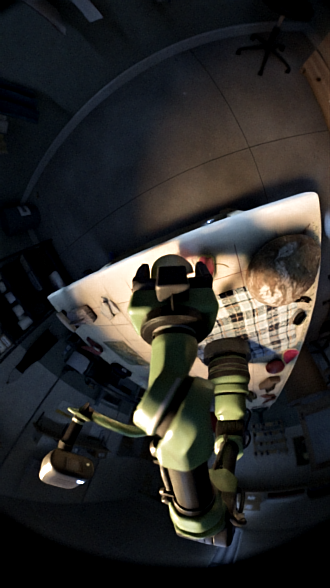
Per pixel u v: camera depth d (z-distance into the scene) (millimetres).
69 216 1316
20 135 520
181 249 297
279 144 663
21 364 881
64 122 720
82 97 577
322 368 1522
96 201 1179
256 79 440
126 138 872
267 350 398
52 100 447
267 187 844
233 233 259
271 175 793
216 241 274
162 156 909
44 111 490
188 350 91
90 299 454
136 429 178
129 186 1066
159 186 1026
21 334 1045
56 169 1079
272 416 1411
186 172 938
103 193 1132
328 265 936
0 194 859
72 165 1040
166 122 771
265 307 317
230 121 680
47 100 421
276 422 1256
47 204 1306
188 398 56
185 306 114
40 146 785
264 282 205
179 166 925
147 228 1208
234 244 268
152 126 801
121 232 1276
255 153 752
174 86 603
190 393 59
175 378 69
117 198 1132
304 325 318
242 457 961
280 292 203
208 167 887
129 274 357
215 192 962
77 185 1134
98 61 333
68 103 559
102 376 1879
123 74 519
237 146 763
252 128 665
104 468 762
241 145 751
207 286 149
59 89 397
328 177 630
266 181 826
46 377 1089
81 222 1318
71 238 1447
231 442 135
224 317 357
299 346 365
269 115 574
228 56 375
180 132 796
